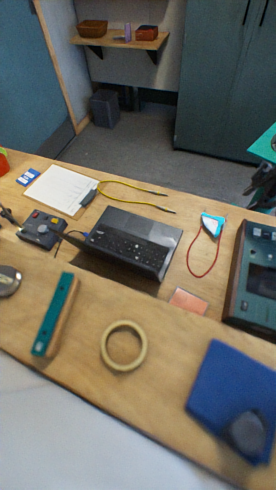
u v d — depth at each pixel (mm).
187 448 370
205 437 375
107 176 1007
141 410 401
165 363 436
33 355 462
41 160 1104
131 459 277
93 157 2245
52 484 168
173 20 1715
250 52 1358
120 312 494
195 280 728
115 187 968
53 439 234
